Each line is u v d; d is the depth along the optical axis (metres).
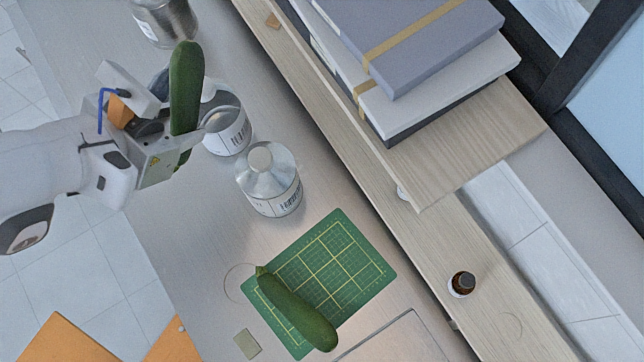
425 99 0.619
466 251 0.881
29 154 0.550
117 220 1.884
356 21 0.619
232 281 0.963
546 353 0.828
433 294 0.956
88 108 0.679
